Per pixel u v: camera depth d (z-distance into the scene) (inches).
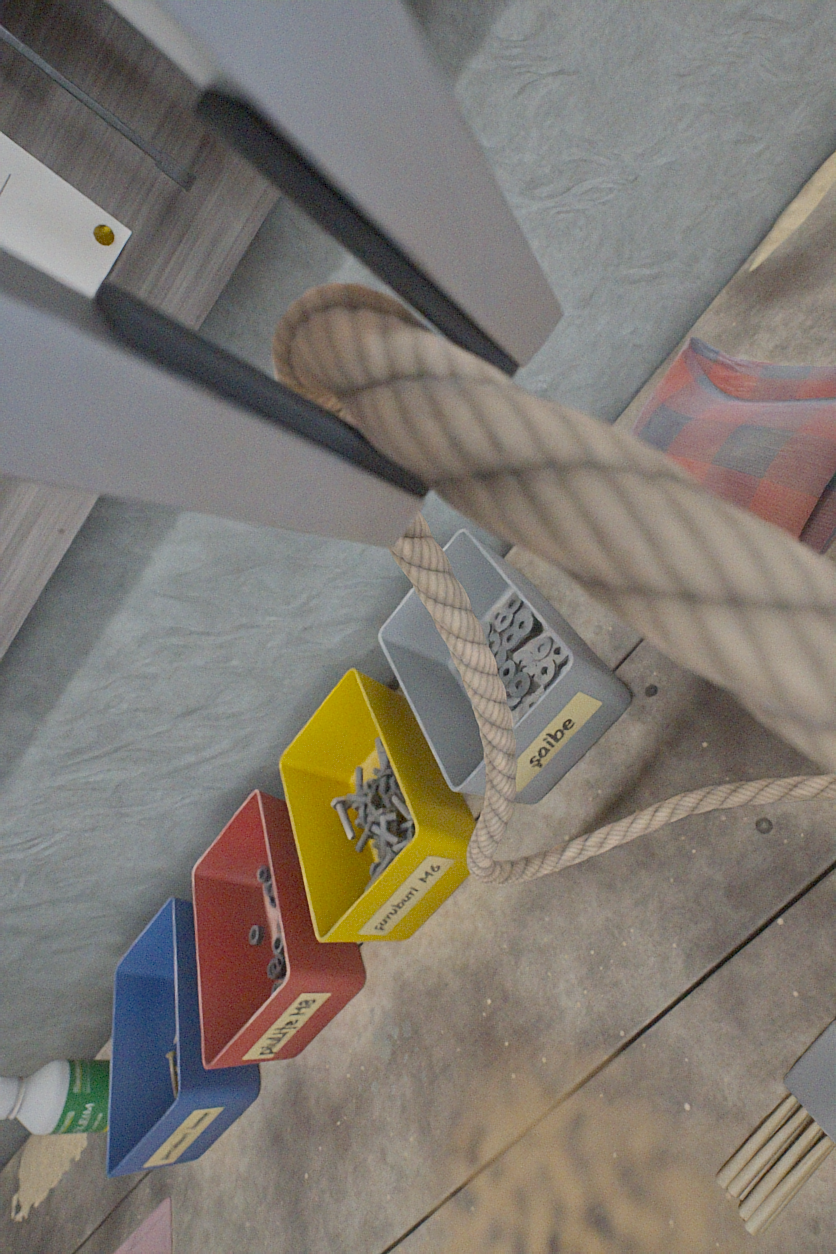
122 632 18.31
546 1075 13.40
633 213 16.81
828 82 16.67
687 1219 10.74
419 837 15.06
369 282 15.66
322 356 2.31
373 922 16.24
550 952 14.42
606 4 14.30
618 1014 12.83
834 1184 9.62
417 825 15.11
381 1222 14.83
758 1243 9.97
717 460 14.57
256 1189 18.05
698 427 15.23
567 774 15.95
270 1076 19.44
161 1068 21.78
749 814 12.52
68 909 23.15
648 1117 11.74
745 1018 11.26
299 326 2.50
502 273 2.07
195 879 22.02
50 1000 25.35
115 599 17.75
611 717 15.22
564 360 18.30
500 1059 14.28
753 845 12.25
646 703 15.12
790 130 17.00
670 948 12.61
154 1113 20.63
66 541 15.36
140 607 18.10
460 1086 14.73
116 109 11.75
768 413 14.69
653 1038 12.20
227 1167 19.25
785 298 16.78
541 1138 12.97
